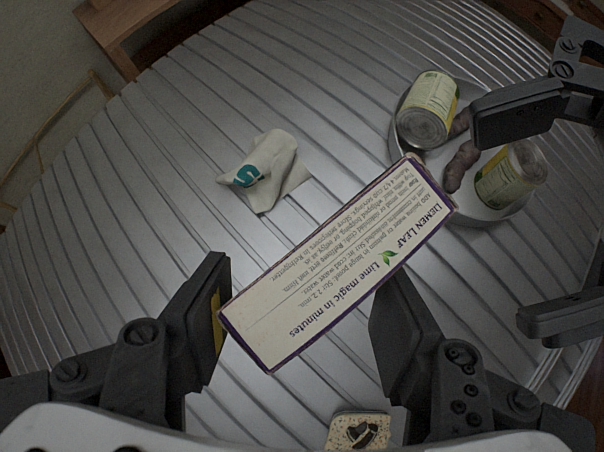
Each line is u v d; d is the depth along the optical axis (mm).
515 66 455
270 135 374
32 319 360
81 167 438
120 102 475
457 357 54
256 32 500
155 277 384
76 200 418
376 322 94
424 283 355
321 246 83
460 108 422
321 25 496
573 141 398
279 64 466
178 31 943
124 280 376
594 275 299
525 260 345
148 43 956
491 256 352
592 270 302
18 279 383
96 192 419
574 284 324
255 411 316
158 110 457
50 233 405
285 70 461
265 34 509
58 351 348
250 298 80
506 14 981
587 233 345
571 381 271
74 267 383
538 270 339
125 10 489
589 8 523
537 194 372
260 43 488
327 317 79
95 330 353
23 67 566
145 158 429
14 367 331
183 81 472
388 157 402
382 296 91
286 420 311
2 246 408
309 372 328
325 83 447
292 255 83
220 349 87
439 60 457
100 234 405
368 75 458
